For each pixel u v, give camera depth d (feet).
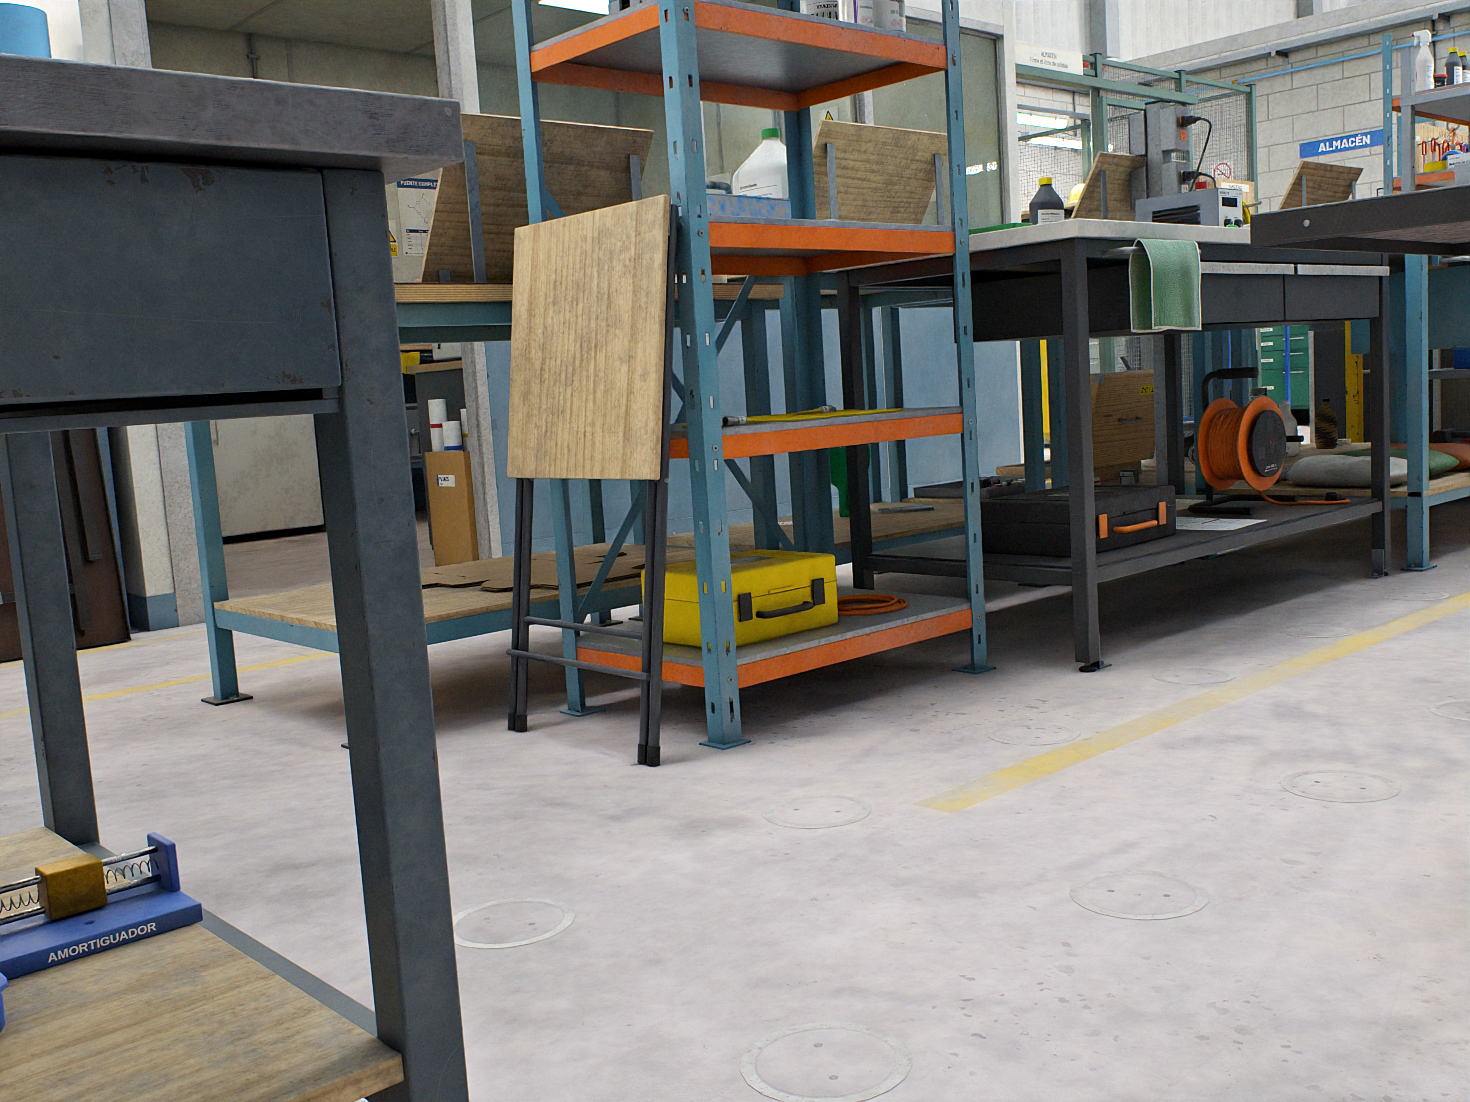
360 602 2.640
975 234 8.812
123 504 12.994
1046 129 38.233
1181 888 5.060
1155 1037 3.968
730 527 12.129
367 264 2.606
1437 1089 3.595
